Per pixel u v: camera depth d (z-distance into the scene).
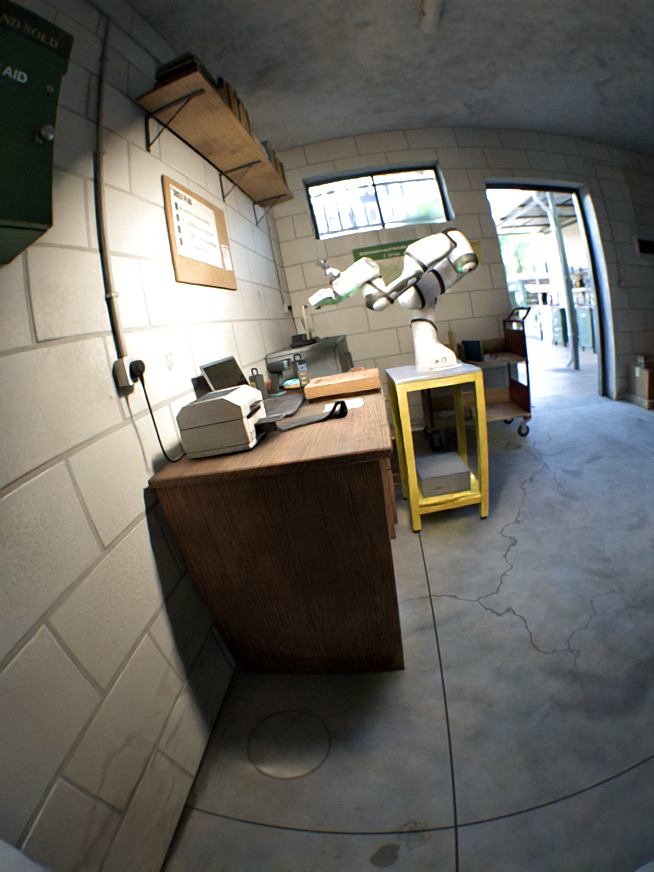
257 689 0.980
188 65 0.659
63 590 0.508
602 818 0.270
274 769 0.684
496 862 0.294
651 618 0.751
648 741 0.390
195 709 0.785
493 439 2.579
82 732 0.407
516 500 1.733
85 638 0.523
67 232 0.571
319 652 0.971
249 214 1.989
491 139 2.158
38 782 0.243
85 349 0.664
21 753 0.252
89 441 0.663
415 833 0.441
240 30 0.858
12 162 0.263
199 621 0.952
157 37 0.702
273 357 1.971
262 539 0.850
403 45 1.101
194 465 0.868
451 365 1.557
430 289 1.422
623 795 0.294
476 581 1.272
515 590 1.158
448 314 2.775
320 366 1.957
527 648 0.895
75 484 0.604
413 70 1.367
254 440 0.910
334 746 0.744
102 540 0.651
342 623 0.916
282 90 1.519
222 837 0.461
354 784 0.615
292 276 2.819
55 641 0.446
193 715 0.766
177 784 0.572
